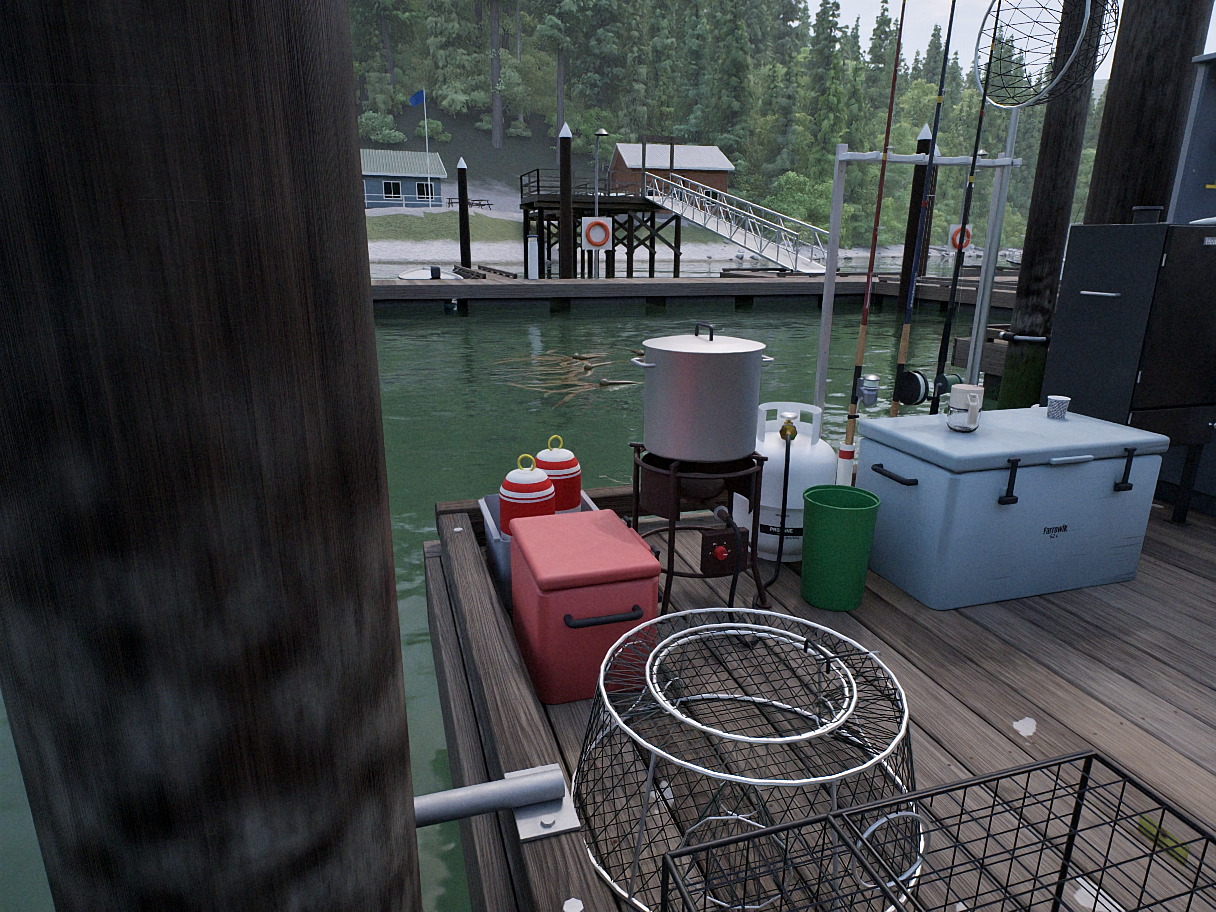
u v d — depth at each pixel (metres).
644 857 1.190
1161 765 1.413
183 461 0.506
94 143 0.442
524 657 1.725
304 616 0.584
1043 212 6.300
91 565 0.507
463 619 1.679
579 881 0.982
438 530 2.338
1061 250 6.357
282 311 0.527
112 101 0.441
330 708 0.621
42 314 0.460
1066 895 1.129
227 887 0.597
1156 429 2.448
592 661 1.574
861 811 0.870
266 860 0.606
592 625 1.506
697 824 1.027
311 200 0.536
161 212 0.465
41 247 0.450
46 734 0.551
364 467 0.630
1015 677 1.696
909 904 1.111
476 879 1.250
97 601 0.514
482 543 2.392
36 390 0.471
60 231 0.449
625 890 1.129
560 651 1.544
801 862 0.809
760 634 1.395
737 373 1.808
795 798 1.320
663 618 1.453
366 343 0.624
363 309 0.615
